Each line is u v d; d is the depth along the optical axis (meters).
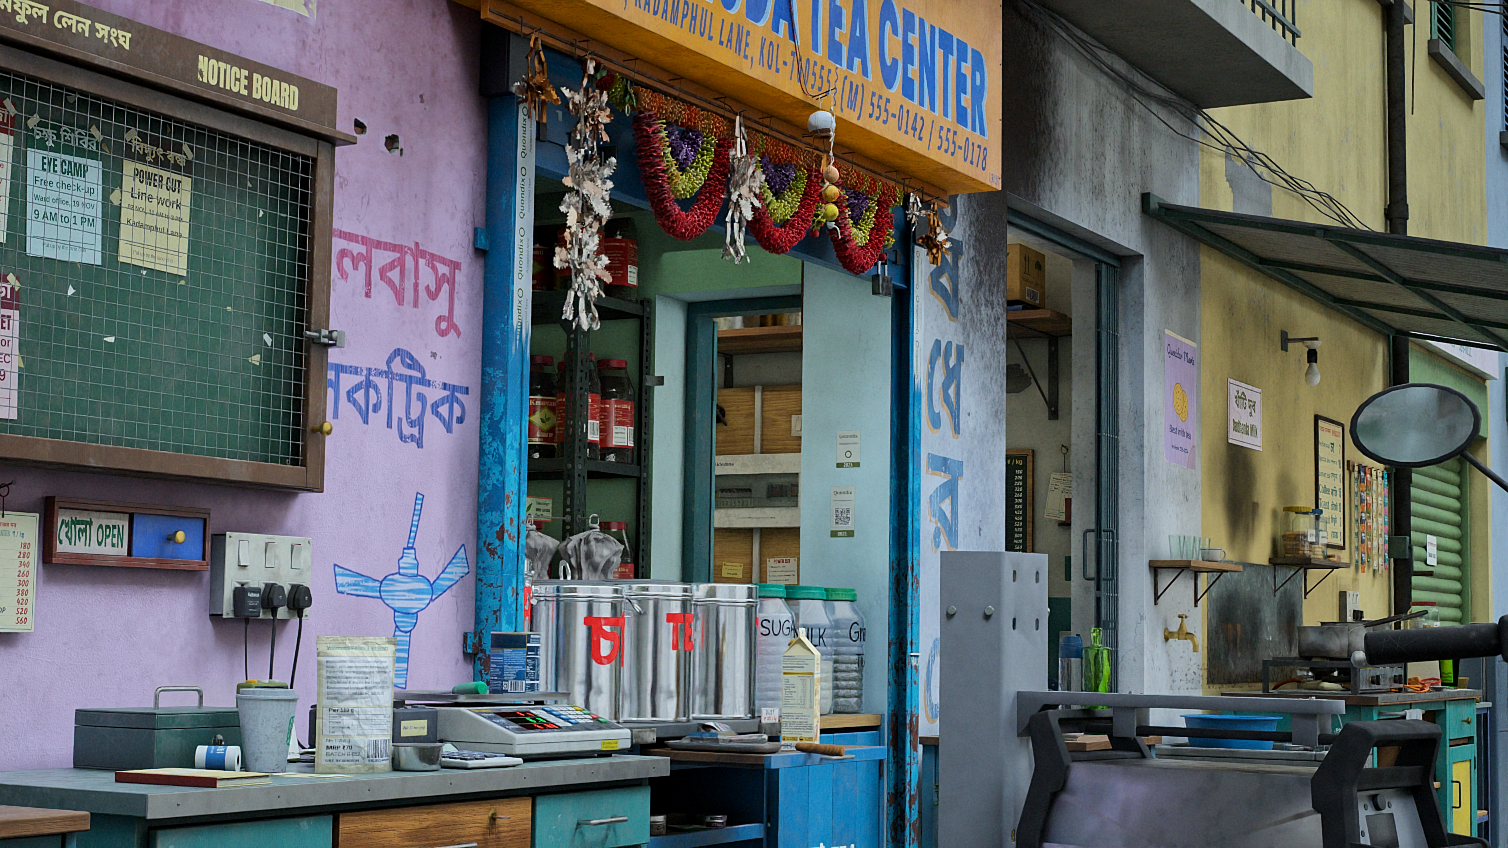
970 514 6.234
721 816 5.202
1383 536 10.279
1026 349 8.148
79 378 3.362
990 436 6.373
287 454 3.763
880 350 5.840
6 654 3.239
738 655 5.131
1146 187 7.597
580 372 6.409
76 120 3.373
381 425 4.004
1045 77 6.824
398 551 4.034
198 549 3.565
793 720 4.851
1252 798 3.475
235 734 3.324
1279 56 7.563
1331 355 9.592
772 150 5.000
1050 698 3.895
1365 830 3.424
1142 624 7.440
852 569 5.824
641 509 6.669
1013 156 6.582
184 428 3.484
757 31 4.787
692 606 4.945
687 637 4.910
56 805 2.871
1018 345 7.803
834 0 5.110
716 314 6.889
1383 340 10.399
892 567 5.773
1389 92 10.540
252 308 3.699
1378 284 8.598
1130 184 7.459
